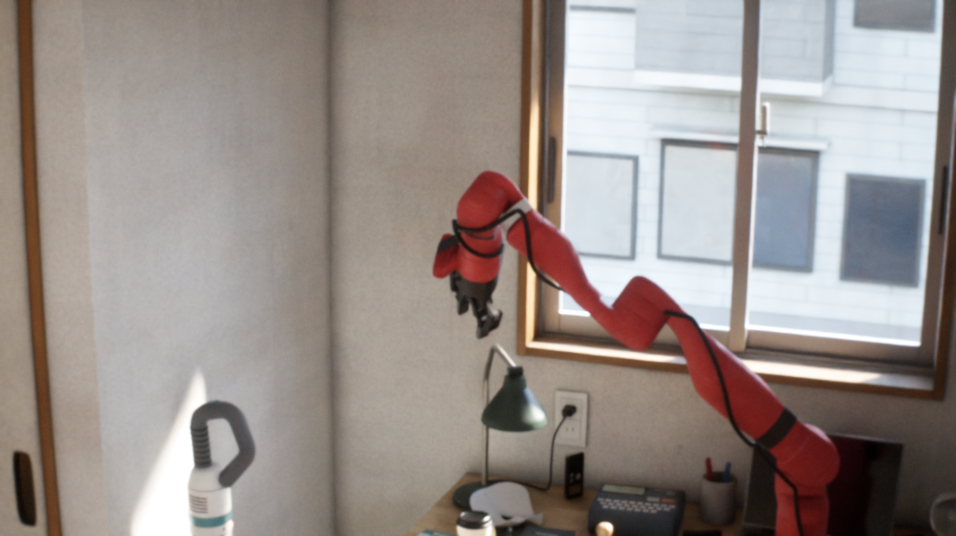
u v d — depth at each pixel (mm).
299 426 3274
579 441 3253
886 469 2930
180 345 2753
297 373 3241
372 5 3184
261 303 3050
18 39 2408
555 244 2511
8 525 2655
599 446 3250
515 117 3140
